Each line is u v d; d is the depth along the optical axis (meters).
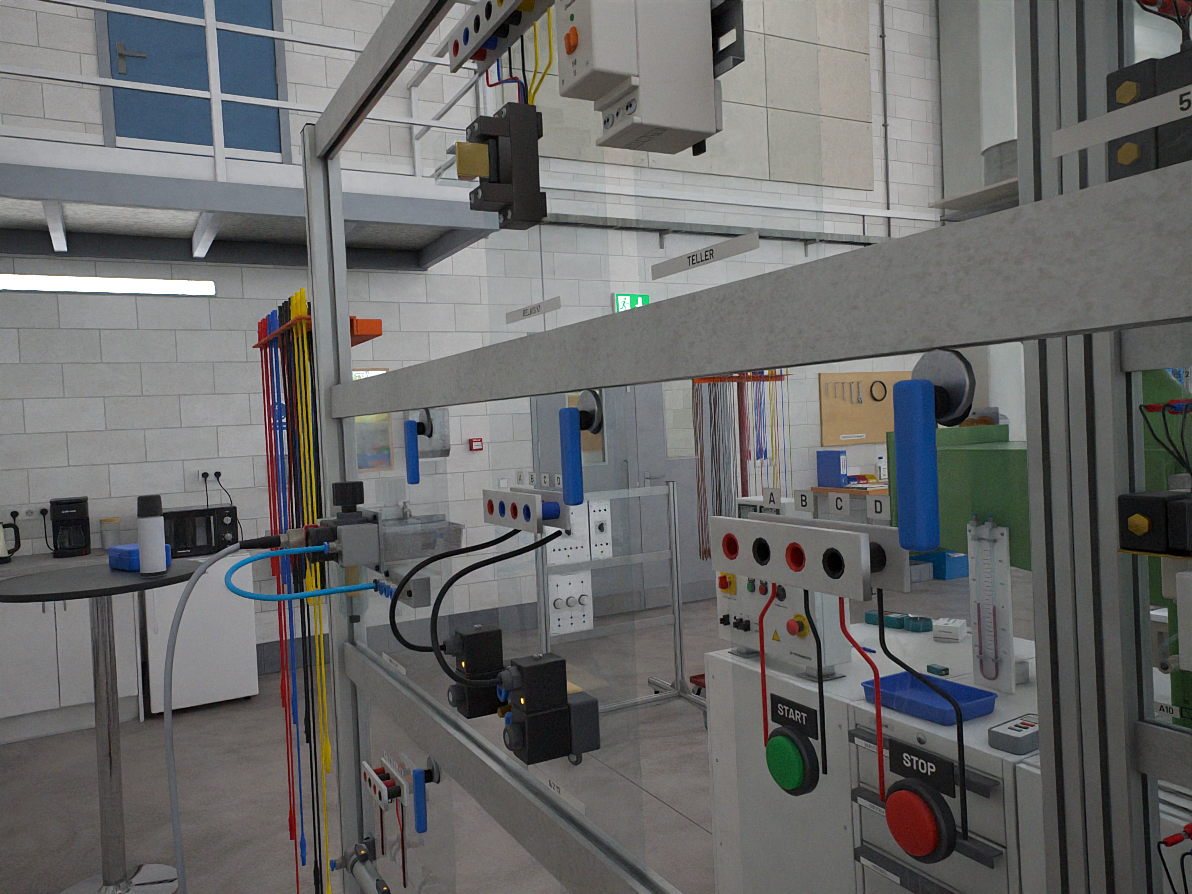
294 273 5.924
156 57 5.520
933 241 0.310
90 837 3.566
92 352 5.387
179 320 5.604
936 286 0.310
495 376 0.663
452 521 6.430
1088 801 0.781
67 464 5.327
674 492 4.554
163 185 4.297
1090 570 0.767
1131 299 0.253
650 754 4.116
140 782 4.105
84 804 3.894
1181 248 0.241
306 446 1.438
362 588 0.890
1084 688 0.778
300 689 5.448
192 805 3.814
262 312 5.830
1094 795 0.776
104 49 5.379
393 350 6.230
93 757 4.467
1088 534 0.767
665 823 3.415
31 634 4.750
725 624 2.471
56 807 3.880
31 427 5.245
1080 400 0.766
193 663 5.080
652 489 4.504
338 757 1.182
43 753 4.569
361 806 1.179
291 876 3.158
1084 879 0.790
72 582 2.945
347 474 1.163
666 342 0.460
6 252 5.164
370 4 6.162
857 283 0.342
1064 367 0.778
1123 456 0.747
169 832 3.567
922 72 8.630
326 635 6.019
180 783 4.065
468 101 6.489
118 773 3.081
